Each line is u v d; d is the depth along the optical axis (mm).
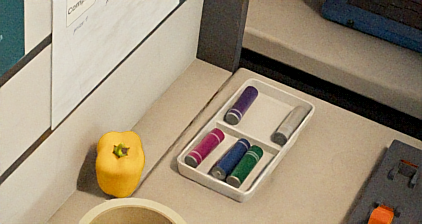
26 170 751
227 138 926
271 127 945
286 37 1066
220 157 904
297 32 1076
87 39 760
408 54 1069
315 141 941
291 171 905
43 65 711
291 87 1100
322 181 899
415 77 1038
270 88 973
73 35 734
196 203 860
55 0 687
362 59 1052
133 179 824
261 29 1073
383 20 1085
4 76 663
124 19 810
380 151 940
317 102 987
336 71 1045
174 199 861
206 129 915
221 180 881
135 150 820
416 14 1103
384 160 900
